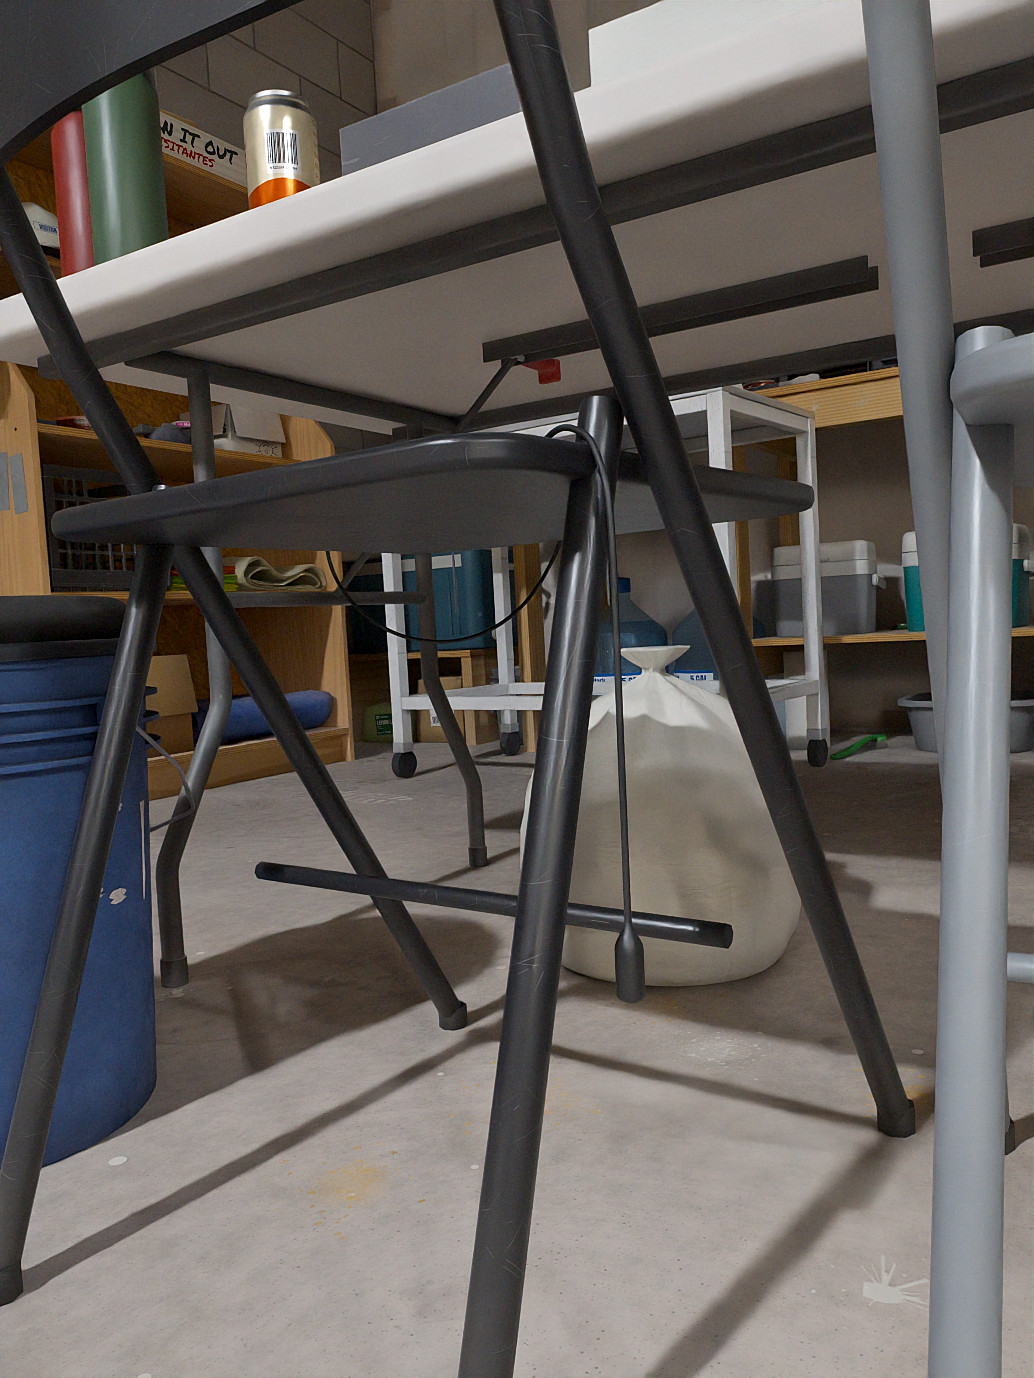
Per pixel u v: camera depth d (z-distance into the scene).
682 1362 0.530
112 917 0.807
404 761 2.658
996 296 1.133
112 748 0.664
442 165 0.788
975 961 0.358
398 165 0.810
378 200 0.822
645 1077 0.860
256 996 1.107
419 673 3.925
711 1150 0.738
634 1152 0.741
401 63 3.790
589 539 0.482
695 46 0.708
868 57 0.376
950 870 0.371
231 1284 0.615
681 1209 0.666
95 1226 0.684
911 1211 0.650
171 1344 0.565
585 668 0.472
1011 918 1.231
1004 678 0.380
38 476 2.264
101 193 1.071
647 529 0.794
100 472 2.427
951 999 0.359
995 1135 0.347
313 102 3.578
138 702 0.678
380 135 0.853
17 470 2.281
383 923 1.357
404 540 0.773
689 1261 0.612
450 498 0.537
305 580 3.072
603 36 0.743
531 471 0.458
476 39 3.618
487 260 0.871
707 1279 0.595
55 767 0.758
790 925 1.070
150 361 1.132
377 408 1.447
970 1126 0.347
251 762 2.807
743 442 2.505
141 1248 0.656
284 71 3.464
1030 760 2.403
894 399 2.426
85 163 1.157
